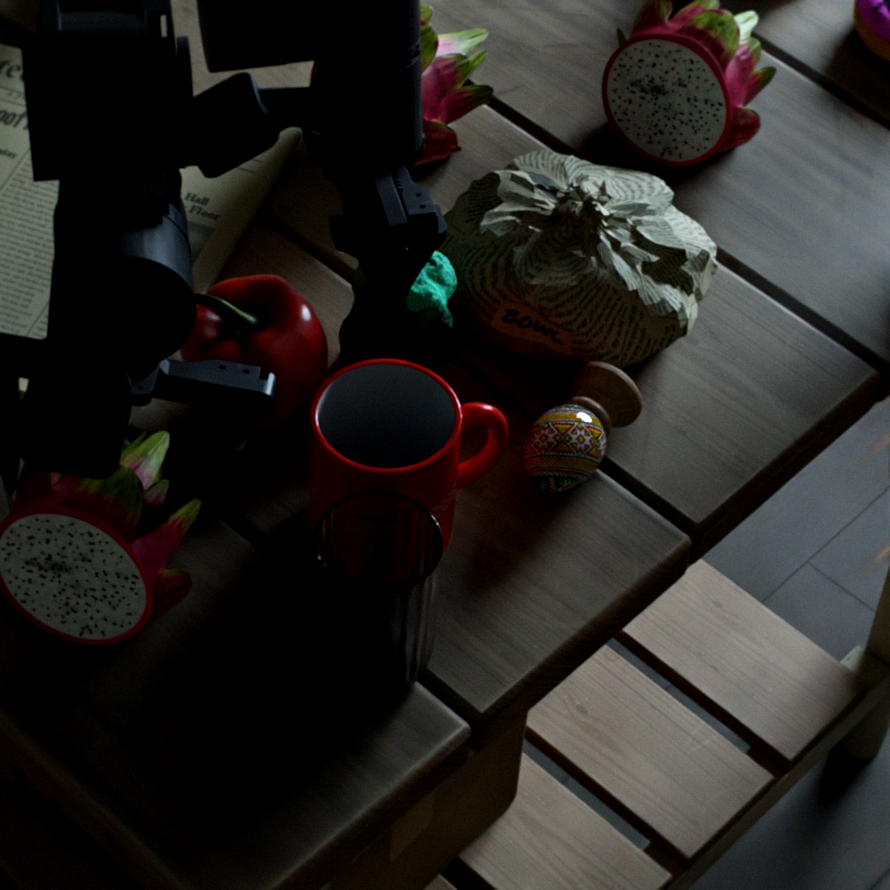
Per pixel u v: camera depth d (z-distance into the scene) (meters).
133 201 1.026
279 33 1.183
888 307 1.426
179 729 1.201
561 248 1.342
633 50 1.459
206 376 1.148
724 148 1.470
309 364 1.303
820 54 1.578
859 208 1.481
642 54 1.457
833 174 1.500
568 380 1.373
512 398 1.366
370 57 1.207
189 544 1.279
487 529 1.297
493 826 1.877
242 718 1.208
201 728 1.203
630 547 1.295
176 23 1.562
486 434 1.342
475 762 1.761
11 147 1.462
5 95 1.493
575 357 1.351
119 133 1.033
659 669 2.000
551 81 1.544
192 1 1.578
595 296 1.336
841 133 1.527
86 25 1.020
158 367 1.139
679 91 1.457
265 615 1.251
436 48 1.420
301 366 1.298
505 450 1.335
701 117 1.458
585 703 1.959
